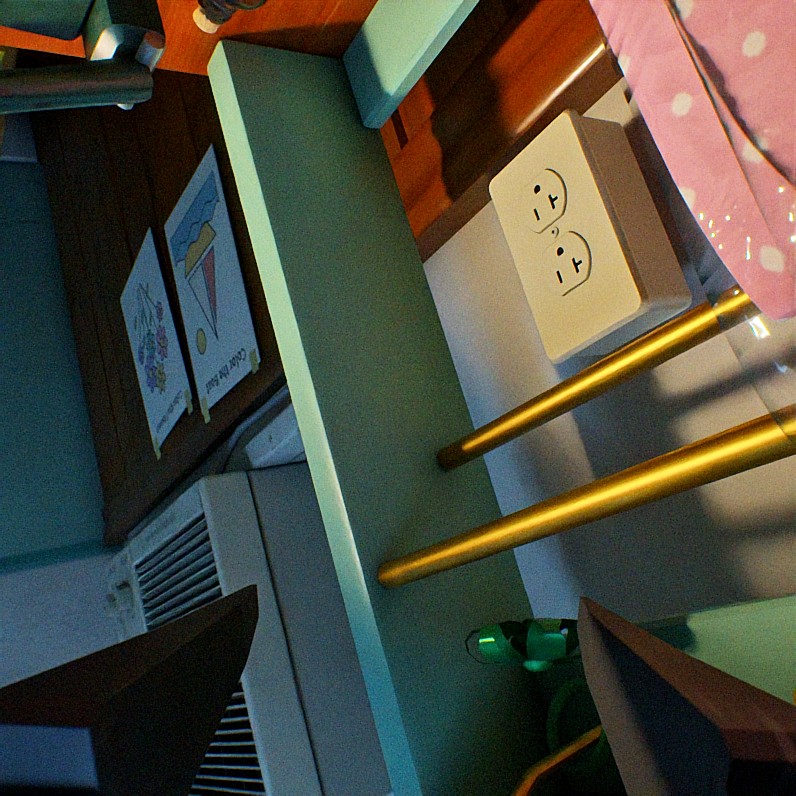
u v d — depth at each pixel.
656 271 0.400
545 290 0.437
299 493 0.864
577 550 0.533
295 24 0.498
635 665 0.159
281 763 0.745
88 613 1.432
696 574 0.457
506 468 0.585
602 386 0.350
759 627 0.316
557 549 0.548
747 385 0.420
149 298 1.142
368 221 0.494
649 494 0.260
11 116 1.702
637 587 0.493
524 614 0.444
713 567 0.447
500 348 0.579
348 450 0.424
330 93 0.519
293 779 0.745
